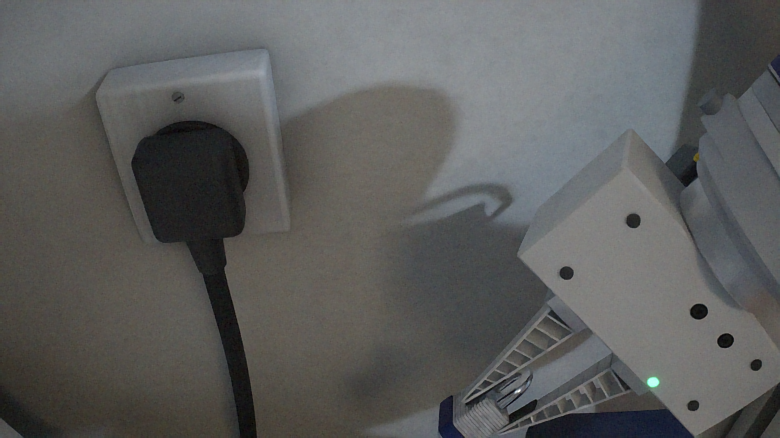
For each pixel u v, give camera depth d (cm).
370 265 50.5
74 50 36.6
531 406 34.6
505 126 43.3
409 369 59.5
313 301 52.6
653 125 44.1
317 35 38.0
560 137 44.3
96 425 62.8
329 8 37.0
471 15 38.0
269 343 55.5
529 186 46.8
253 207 41.5
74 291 49.8
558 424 44.4
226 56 37.3
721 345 25.8
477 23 38.3
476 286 53.1
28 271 48.0
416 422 65.6
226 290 42.6
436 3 37.3
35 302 50.3
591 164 29.4
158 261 48.4
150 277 49.5
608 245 26.2
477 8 37.7
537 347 33.3
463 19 38.1
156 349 55.1
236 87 35.9
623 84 41.8
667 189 26.3
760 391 25.9
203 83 35.5
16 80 37.2
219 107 36.6
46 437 64.6
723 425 65.9
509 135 43.8
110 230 46.1
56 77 37.6
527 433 44.3
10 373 56.6
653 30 39.2
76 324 52.4
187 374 57.6
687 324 26.1
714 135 23.6
